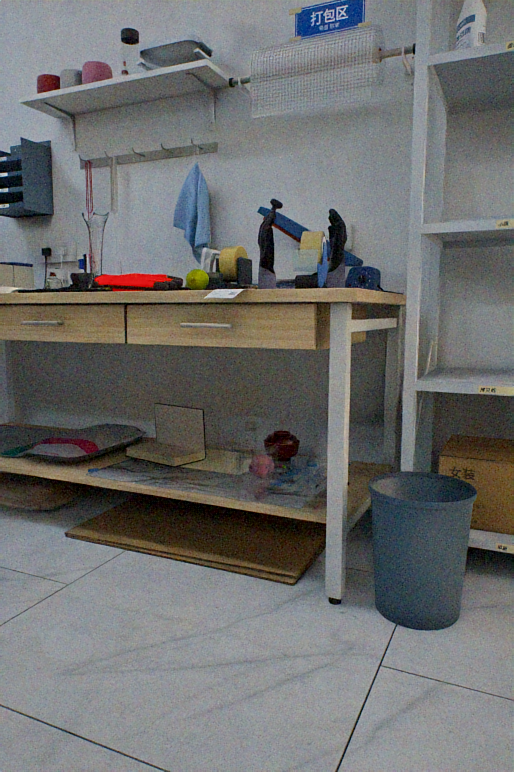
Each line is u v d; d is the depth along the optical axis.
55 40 2.373
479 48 1.353
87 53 2.314
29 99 2.212
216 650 1.194
